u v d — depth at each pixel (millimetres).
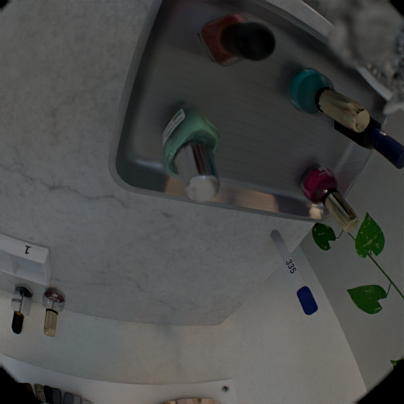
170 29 134
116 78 149
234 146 195
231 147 195
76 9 111
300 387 321
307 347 419
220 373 325
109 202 208
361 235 281
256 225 257
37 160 171
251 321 449
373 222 272
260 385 317
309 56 156
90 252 242
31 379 175
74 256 242
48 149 168
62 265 249
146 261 263
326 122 194
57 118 155
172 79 156
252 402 282
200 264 281
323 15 770
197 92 165
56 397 163
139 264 264
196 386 278
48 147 167
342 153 218
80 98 151
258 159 206
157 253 257
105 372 259
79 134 167
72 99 150
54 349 250
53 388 173
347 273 549
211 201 194
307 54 155
